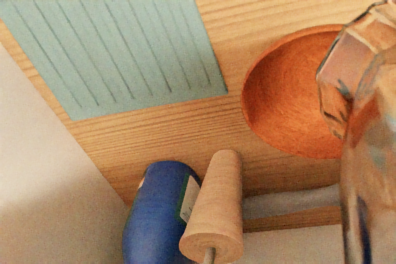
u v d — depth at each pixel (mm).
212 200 364
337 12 297
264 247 513
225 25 315
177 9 301
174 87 363
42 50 339
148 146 429
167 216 390
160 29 316
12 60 355
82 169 439
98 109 391
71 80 365
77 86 368
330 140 360
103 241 461
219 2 300
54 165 398
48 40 331
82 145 436
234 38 323
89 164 451
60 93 378
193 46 326
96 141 430
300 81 342
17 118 357
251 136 406
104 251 461
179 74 349
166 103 378
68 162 418
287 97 350
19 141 357
